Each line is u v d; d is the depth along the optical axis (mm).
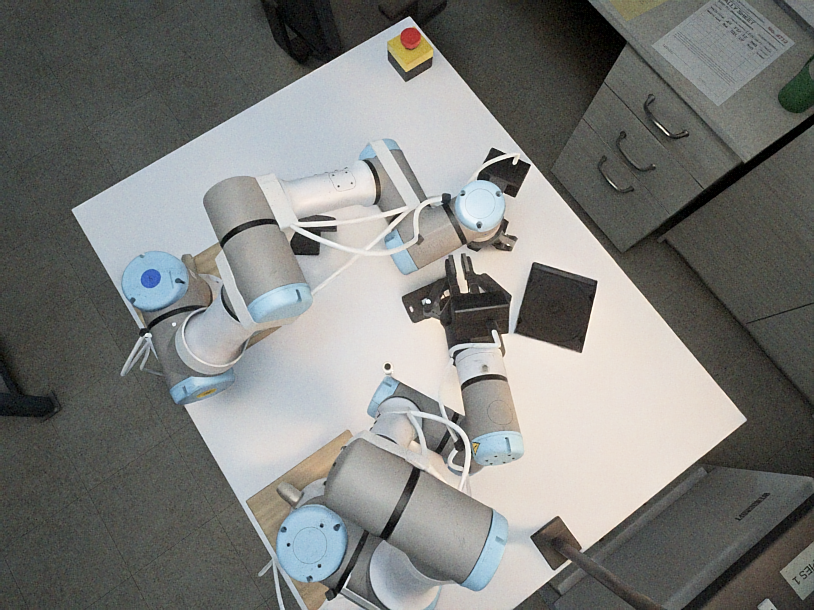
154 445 1710
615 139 1536
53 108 2027
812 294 1434
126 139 1994
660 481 871
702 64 1224
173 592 1601
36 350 1787
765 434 1730
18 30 2117
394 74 1069
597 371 917
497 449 589
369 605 635
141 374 1769
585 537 849
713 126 1200
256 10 2149
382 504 470
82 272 1859
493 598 825
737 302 1703
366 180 668
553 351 926
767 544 836
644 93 1343
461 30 2129
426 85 1063
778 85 1211
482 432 605
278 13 1426
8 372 1768
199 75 2068
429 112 1047
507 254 972
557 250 974
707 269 1733
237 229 576
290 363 918
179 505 1664
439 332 933
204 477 1686
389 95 1057
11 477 1683
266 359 920
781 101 1190
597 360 922
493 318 612
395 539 474
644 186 1550
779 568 819
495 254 972
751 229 1482
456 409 899
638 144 1468
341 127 1038
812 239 1335
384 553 624
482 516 480
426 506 472
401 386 706
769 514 1052
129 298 722
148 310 728
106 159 1973
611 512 859
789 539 830
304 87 1060
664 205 1522
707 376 916
